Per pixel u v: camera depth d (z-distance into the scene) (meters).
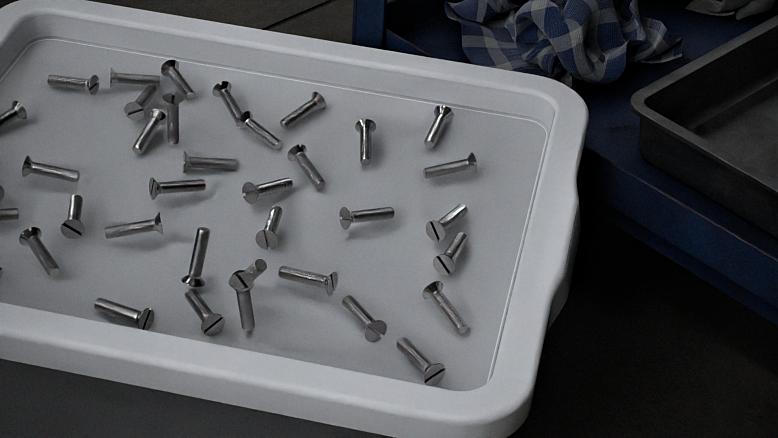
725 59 1.127
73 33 1.068
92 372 0.800
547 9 1.134
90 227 0.915
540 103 1.016
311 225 0.930
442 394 0.776
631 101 1.064
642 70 1.191
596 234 1.261
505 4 1.204
